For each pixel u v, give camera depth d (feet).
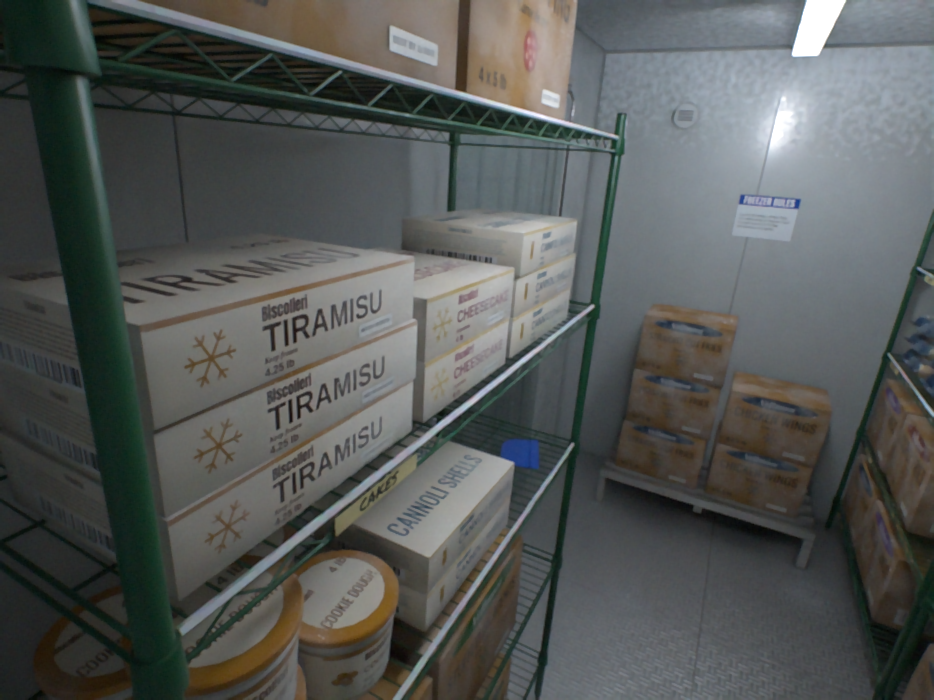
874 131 7.723
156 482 1.260
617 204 9.628
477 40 2.047
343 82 1.727
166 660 1.201
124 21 1.008
